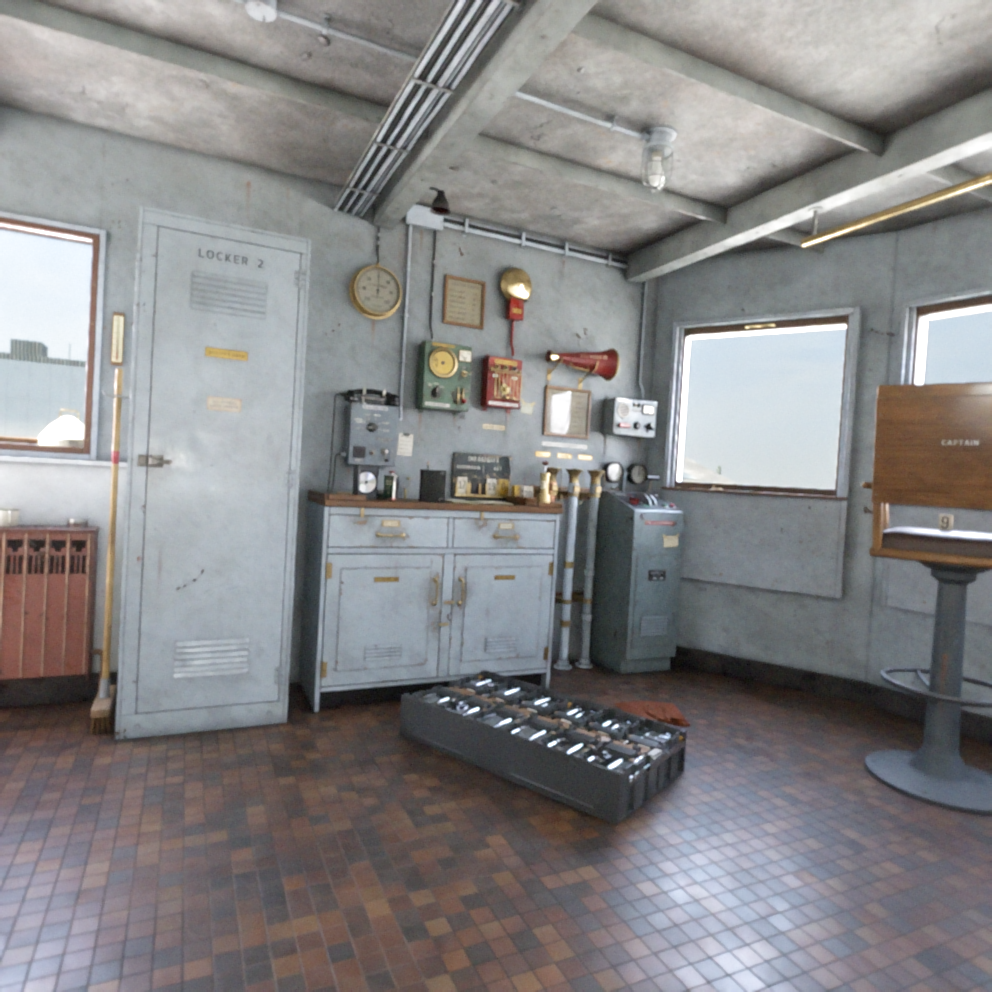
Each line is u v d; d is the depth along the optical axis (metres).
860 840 1.986
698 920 1.575
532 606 3.187
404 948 1.427
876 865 1.855
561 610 3.755
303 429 3.100
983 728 2.867
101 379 2.742
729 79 2.097
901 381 3.150
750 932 1.543
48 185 2.635
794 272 3.528
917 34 1.883
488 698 2.722
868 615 3.311
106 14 1.997
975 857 1.927
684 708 3.082
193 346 2.437
